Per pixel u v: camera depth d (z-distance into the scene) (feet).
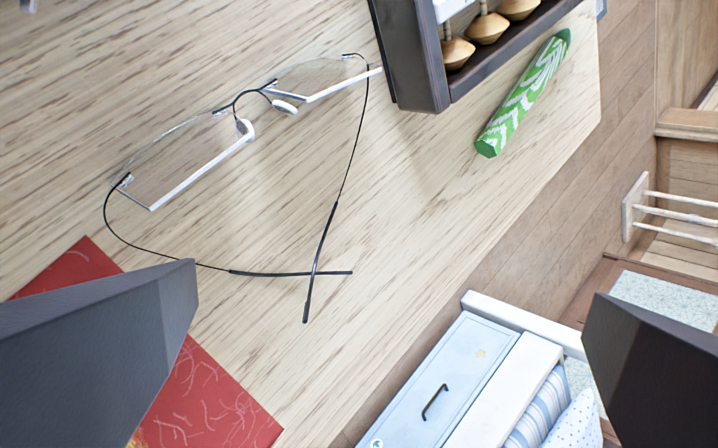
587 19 1.367
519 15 1.006
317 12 0.781
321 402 1.003
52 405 0.193
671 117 9.195
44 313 0.192
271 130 0.773
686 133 8.928
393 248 1.042
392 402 5.409
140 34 0.617
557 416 5.369
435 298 1.193
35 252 0.596
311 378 0.966
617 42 7.334
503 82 1.169
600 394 0.283
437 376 5.471
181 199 0.702
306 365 0.949
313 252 0.892
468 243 1.235
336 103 0.848
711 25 10.001
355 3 0.826
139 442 0.532
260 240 0.808
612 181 8.486
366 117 0.902
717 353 0.208
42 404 0.188
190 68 0.668
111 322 0.221
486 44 0.975
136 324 0.240
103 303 0.214
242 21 0.702
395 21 0.818
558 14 1.054
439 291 1.198
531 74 1.180
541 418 5.068
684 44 9.251
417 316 1.160
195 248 0.734
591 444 5.105
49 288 0.614
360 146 0.909
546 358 5.237
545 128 1.355
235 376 0.840
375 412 5.455
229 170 0.741
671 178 9.768
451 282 1.224
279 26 0.742
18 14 0.534
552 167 1.437
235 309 0.807
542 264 7.430
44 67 0.559
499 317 5.743
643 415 0.246
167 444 0.778
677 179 9.701
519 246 6.812
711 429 0.207
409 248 1.079
